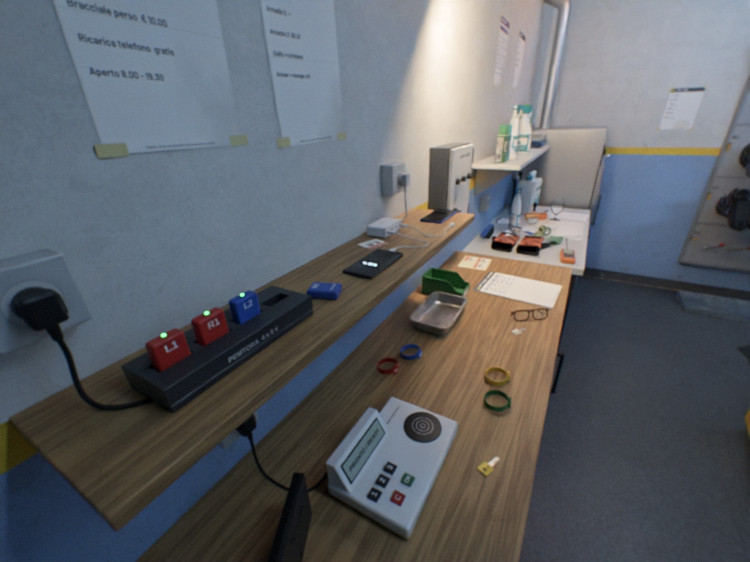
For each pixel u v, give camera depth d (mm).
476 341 1087
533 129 2821
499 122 2092
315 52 689
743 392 2084
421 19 1029
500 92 1974
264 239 673
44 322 350
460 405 849
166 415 388
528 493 647
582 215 2489
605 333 2681
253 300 504
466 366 980
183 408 397
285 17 611
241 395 412
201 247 561
